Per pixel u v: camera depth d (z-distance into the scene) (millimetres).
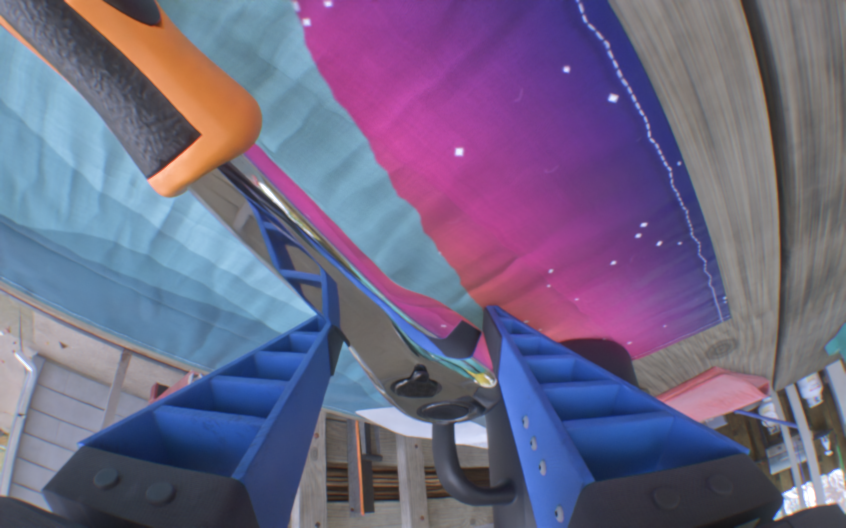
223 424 67
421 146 101
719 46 75
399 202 116
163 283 146
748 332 210
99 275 140
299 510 874
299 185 86
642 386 270
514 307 165
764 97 86
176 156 63
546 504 66
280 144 98
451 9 73
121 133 60
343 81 85
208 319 168
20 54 65
